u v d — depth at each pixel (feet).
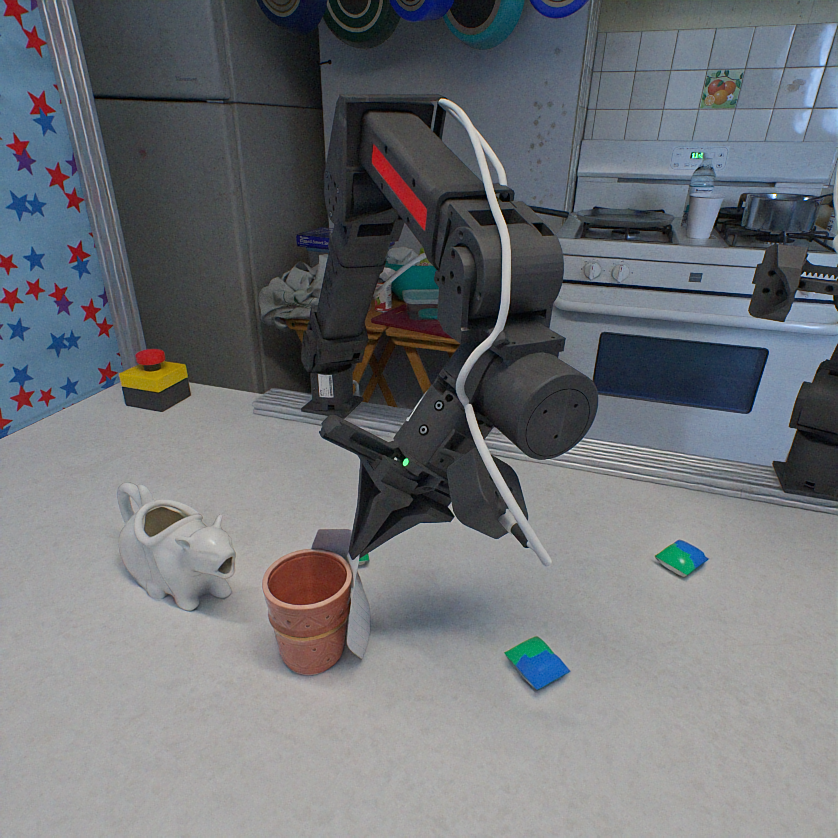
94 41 6.026
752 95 6.341
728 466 2.466
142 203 6.629
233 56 5.960
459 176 1.469
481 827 1.245
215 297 6.858
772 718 1.493
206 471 2.469
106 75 6.135
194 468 2.489
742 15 6.122
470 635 1.701
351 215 1.885
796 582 1.939
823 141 6.327
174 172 6.355
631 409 5.782
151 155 6.353
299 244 6.615
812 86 6.174
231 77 5.995
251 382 7.214
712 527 2.193
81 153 2.818
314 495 2.324
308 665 1.538
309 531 2.118
